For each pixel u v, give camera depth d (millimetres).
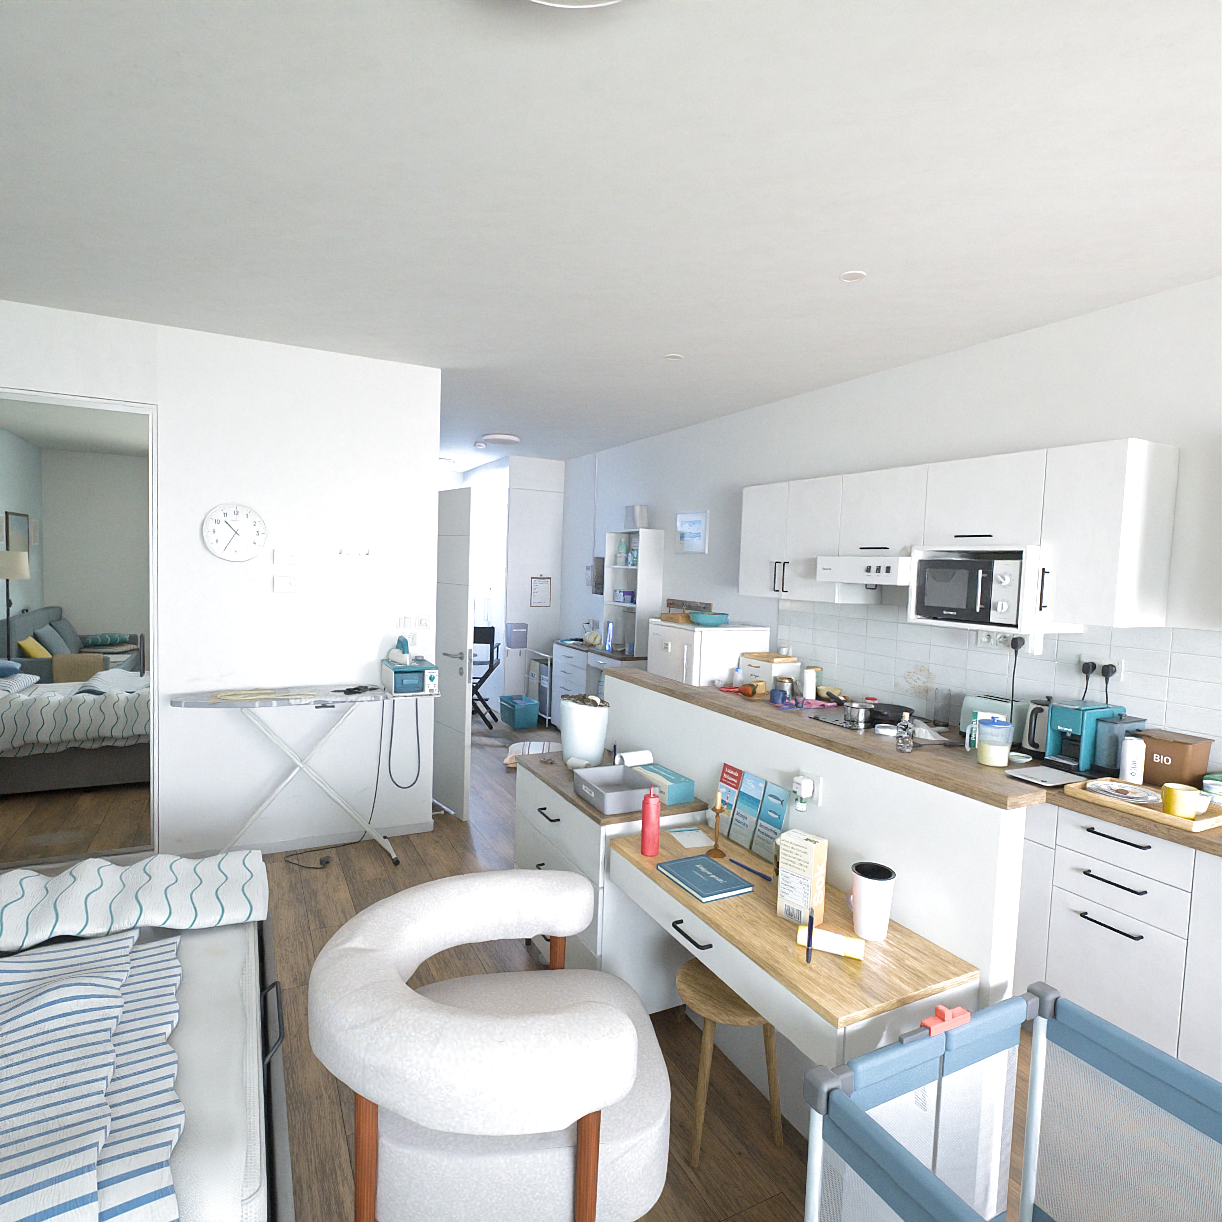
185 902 2075
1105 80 1524
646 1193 1496
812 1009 1412
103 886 2090
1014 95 1581
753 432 4709
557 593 7548
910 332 3145
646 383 4184
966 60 1480
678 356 3621
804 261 2465
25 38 1513
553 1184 1424
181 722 3572
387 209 2202
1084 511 2541
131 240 2489
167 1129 1297
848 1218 1249
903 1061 1266
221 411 3554
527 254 2488
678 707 2604
